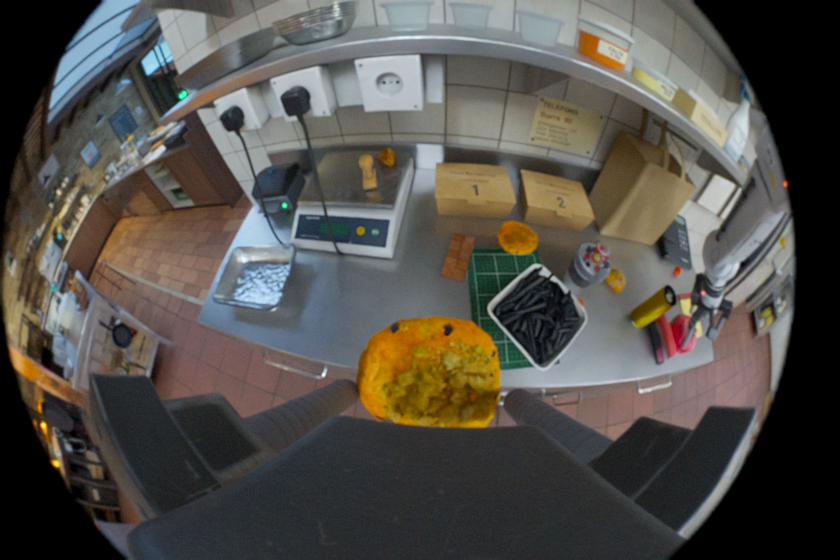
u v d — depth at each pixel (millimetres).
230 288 556
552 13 253
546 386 384
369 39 221
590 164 563
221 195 1974
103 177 2250
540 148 581
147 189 1956
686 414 677
